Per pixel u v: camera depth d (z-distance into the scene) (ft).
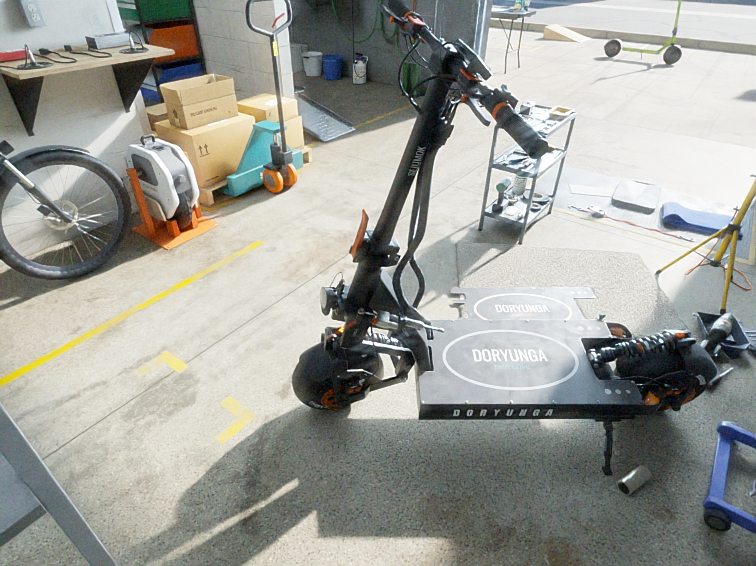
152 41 12.270
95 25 8.231
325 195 10.905
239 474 5.166
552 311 7.447
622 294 7.859
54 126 8.281
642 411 5.088
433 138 3.487
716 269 8.584
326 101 17.382
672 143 14.097
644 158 13.065
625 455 5.417
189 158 9.979
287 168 10.941
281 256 8.764
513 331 5.694
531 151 2.402
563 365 5.325
